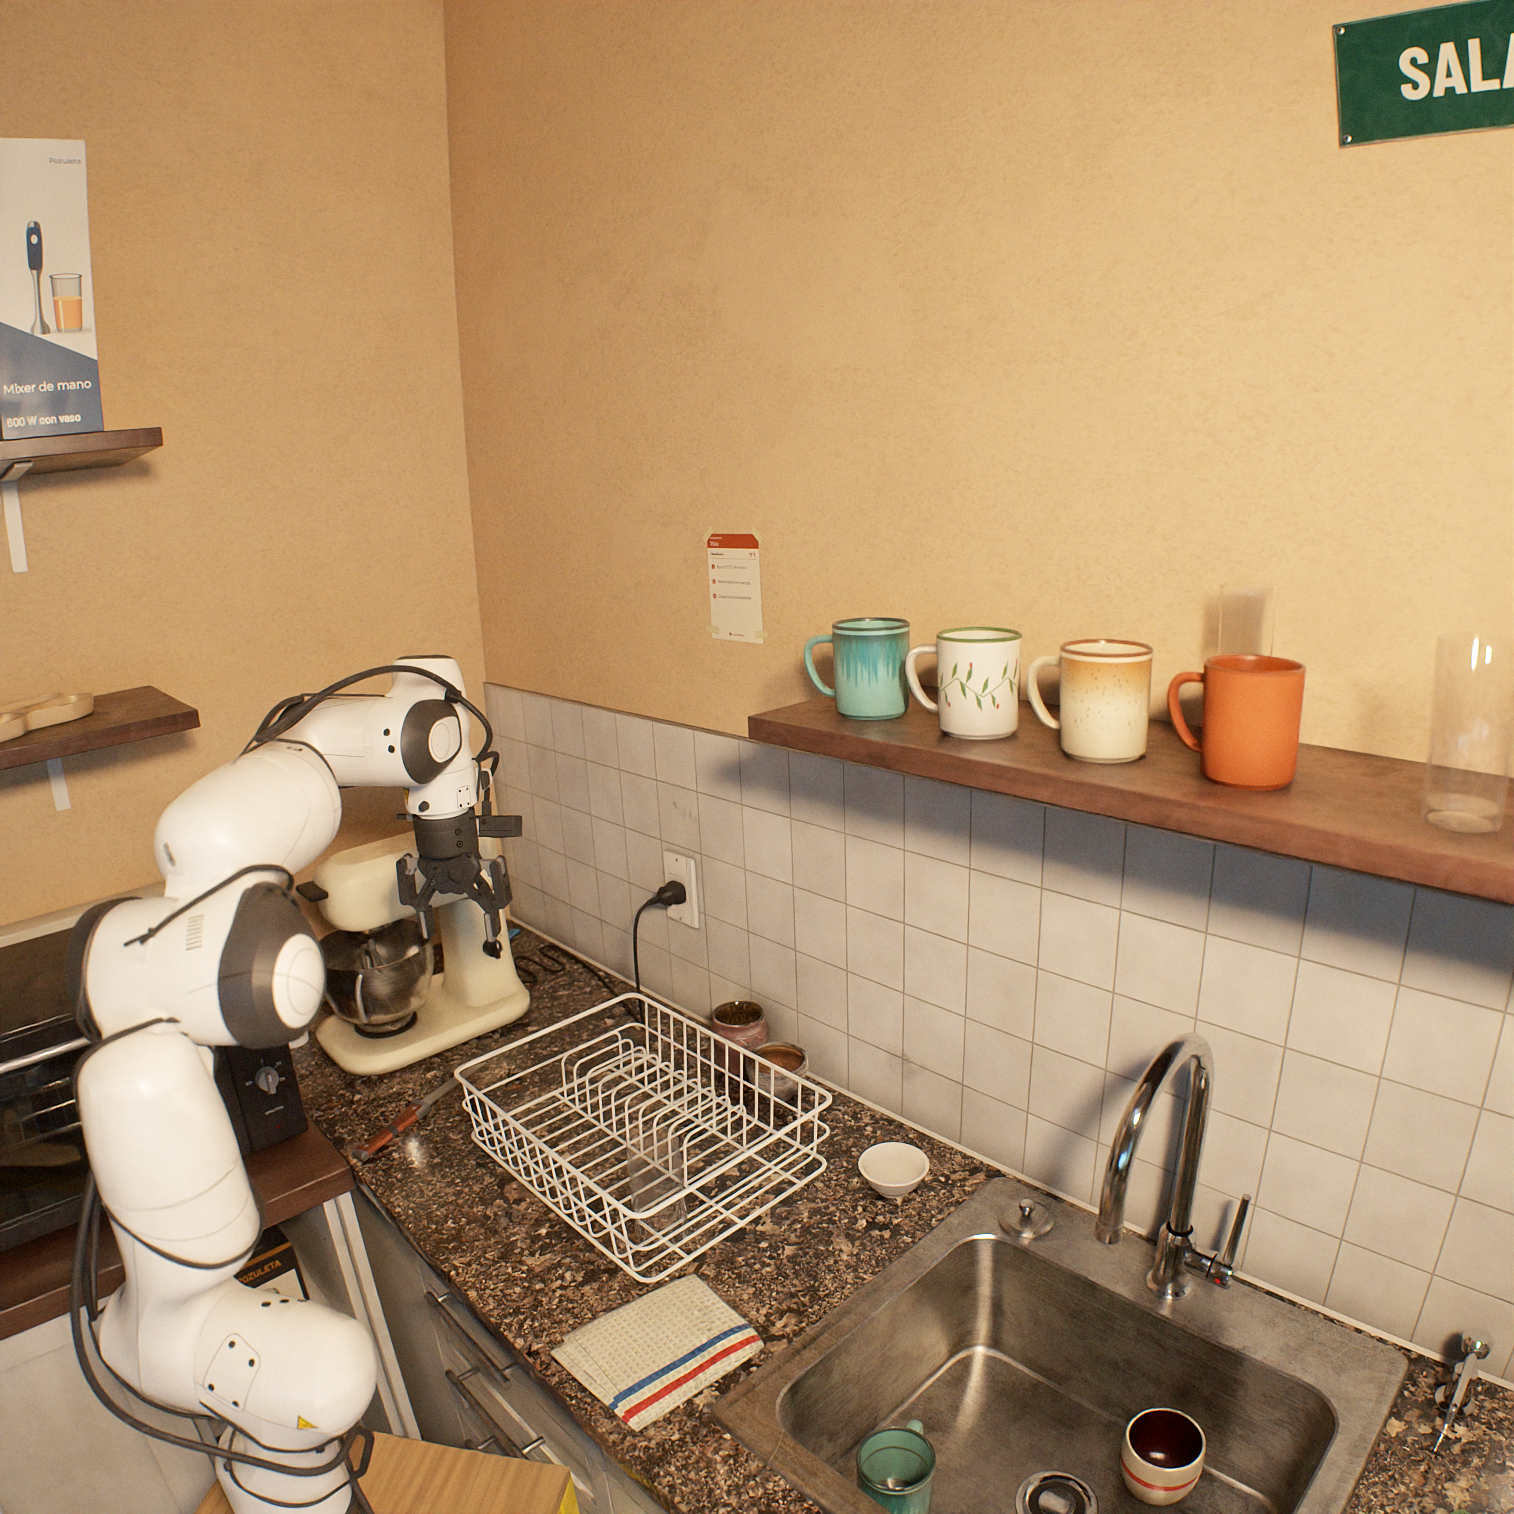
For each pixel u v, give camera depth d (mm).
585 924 1889
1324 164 747
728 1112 1253
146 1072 627
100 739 1214
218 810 726
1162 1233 1000
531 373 1667
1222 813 720
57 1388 1072
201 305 1488
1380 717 827
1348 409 789
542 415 1667
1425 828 651
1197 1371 948
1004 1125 1238
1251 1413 904
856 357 1170
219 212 1474
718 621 1448
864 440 1190
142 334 1433
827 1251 1128
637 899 1739
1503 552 721
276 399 1609
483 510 1871
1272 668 788
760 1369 955
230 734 1652
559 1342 1001
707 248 1306
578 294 1530
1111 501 978
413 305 1748
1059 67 896
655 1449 864
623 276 1443
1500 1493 693
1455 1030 811
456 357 1828
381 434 1755
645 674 1602
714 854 1555
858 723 1030
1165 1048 861
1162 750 880
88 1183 653
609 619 1643
